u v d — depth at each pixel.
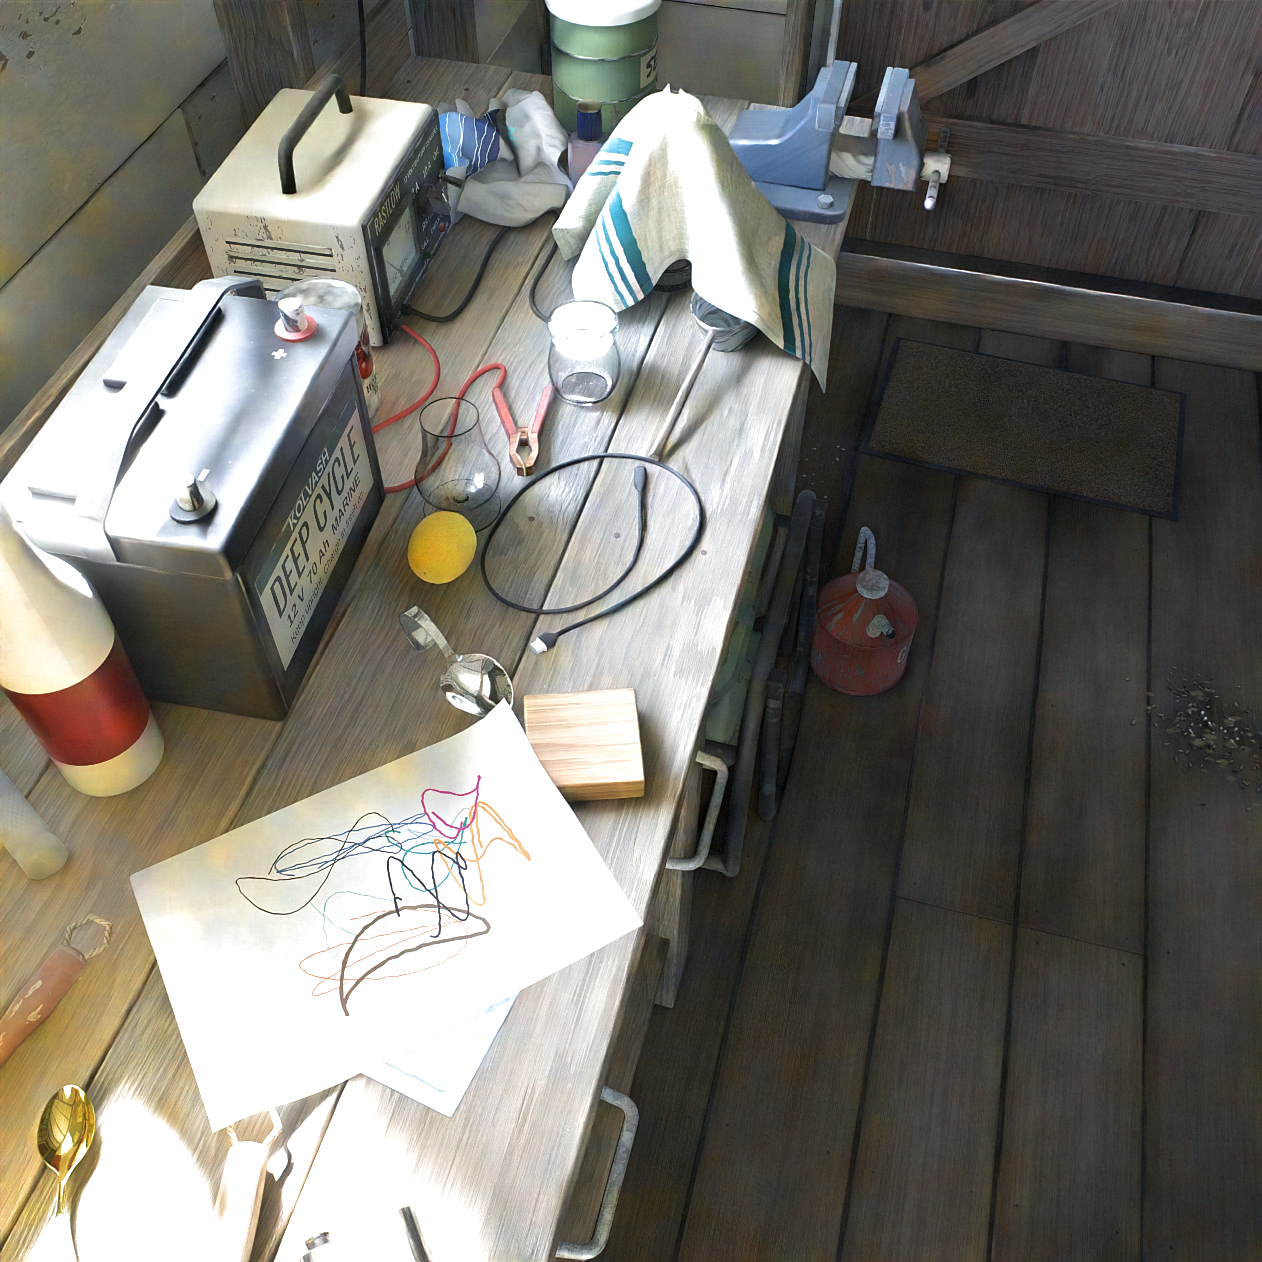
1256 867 1.871
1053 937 1.799
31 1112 0.776
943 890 1.846
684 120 1.165
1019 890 1.855
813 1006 1.734
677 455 1.150
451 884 0.872
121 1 1.216
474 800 0.915
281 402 0.892
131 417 0.812
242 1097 0.771
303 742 0.950
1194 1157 1.608
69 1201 0.743
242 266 1.186
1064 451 2.429
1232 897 1.840
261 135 1.216
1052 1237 1.547
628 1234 1.549
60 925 0.855
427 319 1.257
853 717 2.043
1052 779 1.968
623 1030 1.485
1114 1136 1.624
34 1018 0.790
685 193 1.208
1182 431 2.476
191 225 1.233
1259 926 1.811
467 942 0.845
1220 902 1.835
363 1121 0.772
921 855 1.882
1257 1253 1.536
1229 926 1.811
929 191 1.339
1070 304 2.732
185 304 0.887
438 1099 0.779
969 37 2.418
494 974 0.831
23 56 1.105
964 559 2.263
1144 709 2.053
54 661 0.794
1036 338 2.666
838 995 1.744
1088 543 2.289
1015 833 1.906
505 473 1.135
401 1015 0.813
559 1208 0.741
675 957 1.602
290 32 1.363
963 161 2.596
